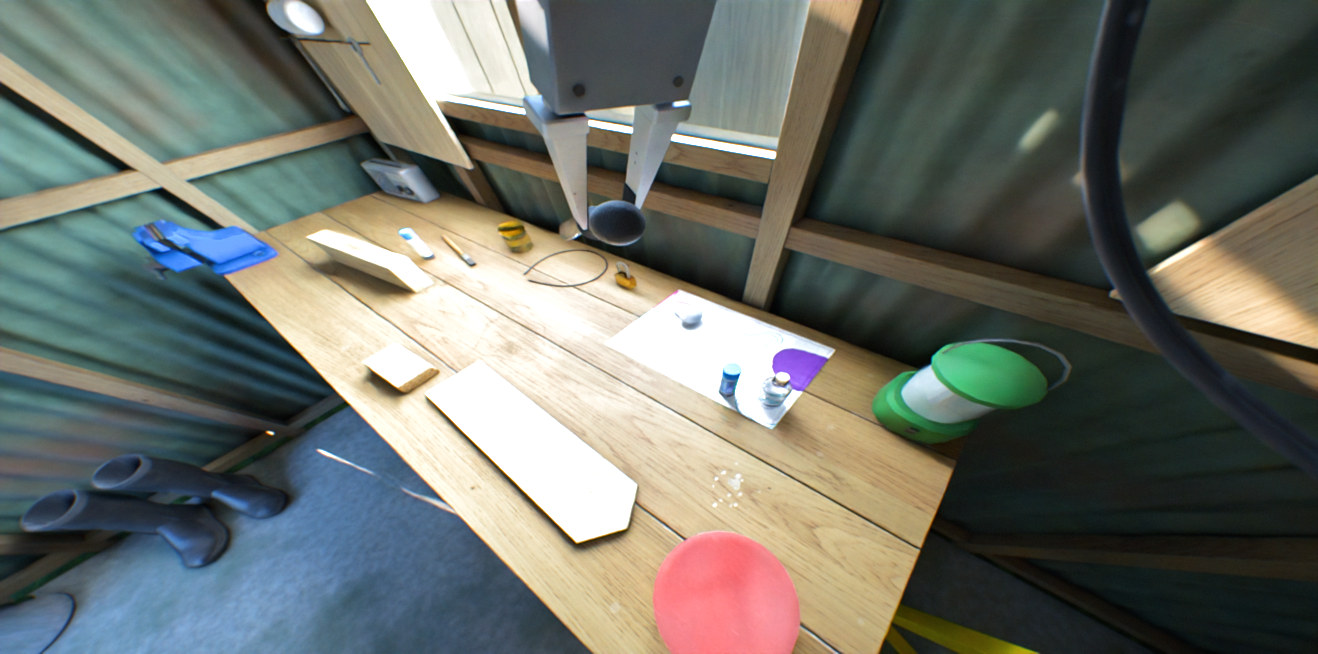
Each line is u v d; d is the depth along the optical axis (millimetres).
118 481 1052
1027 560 968
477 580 1060
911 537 395
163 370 1061
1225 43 236
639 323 650
